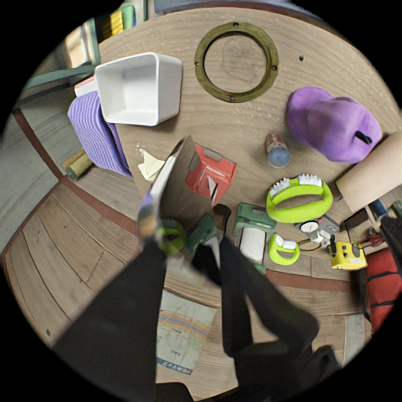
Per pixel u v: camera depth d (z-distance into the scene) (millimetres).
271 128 167
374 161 80
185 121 208
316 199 225
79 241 372
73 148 617
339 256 255
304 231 282
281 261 323
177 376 150
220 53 100
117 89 151
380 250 201
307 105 93
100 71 97
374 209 123
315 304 293
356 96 62
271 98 131
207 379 149
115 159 401
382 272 155
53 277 237
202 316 292
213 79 135
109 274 329
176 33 81
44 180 443
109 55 105
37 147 329
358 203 114
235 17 53
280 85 110
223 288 65
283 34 54
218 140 221
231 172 223
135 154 320
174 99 158
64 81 294
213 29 71
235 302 56
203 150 232
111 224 455
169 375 149
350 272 355
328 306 274
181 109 190
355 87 55
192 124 210
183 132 229
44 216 385
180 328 259
